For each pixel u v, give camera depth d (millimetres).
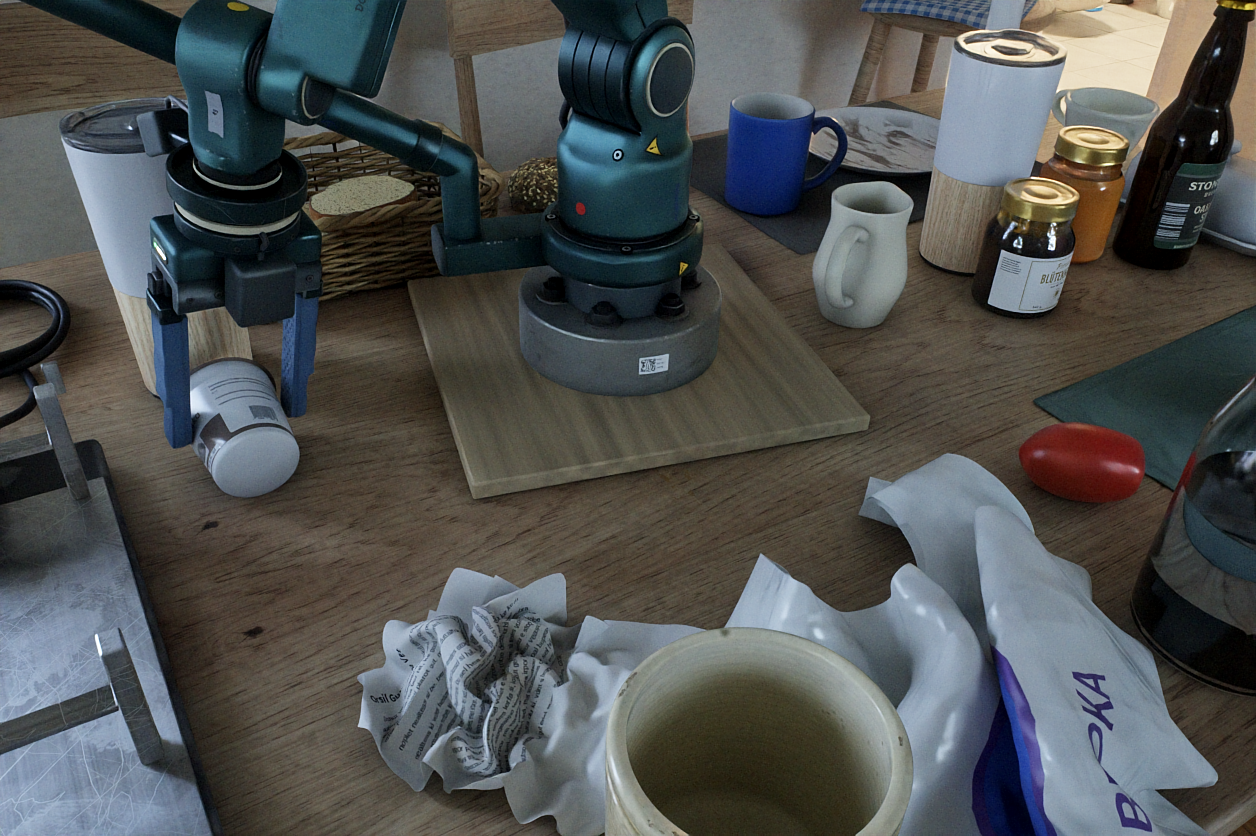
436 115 1658
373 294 863
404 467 679
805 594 506
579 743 488
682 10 1615
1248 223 963
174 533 621
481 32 1458
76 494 601
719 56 1879
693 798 470
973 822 468
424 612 575
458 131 1692
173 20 580
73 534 580
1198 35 2702
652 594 592
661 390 731
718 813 469
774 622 513
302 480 665
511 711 492
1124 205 1037
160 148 583
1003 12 1175
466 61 1462
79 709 433
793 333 805
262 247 545
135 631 524
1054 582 512
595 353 708
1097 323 860
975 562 579
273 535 622
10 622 526
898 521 610
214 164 522
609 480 674
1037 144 860
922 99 1309
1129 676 484
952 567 576
